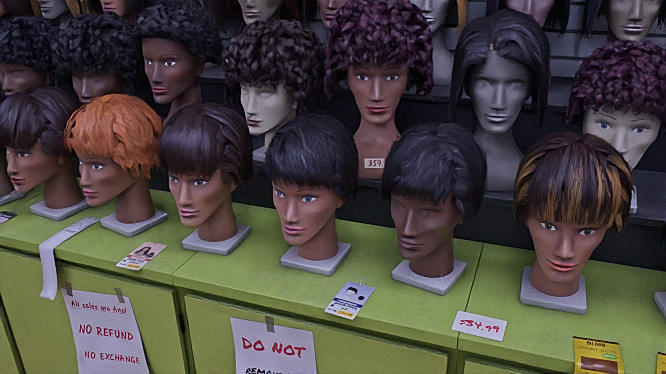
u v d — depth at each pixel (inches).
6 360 63.18
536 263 43.12
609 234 46.37
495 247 50.08
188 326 50.55
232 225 51.12
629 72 40.10
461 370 41.58
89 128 47.79
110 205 59.20
